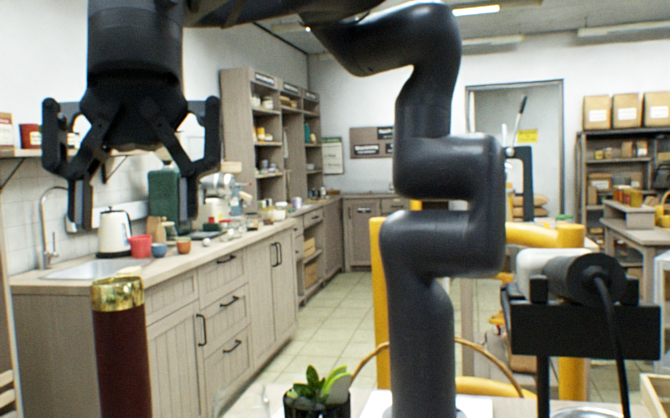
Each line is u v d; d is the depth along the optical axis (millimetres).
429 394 778
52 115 437
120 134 440
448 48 777
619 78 5913
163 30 442
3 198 2304
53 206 2580
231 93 4289
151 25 435
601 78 5955
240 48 4750
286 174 5706
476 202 746
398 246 768
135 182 3216
